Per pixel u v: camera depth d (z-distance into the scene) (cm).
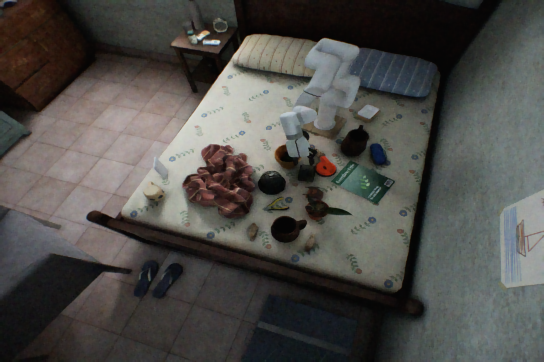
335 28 199.9
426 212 152.6
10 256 143.1
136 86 271.8
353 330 138.4
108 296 178.1
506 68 122.6
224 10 216.3
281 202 152.0
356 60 188.9
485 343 77.5
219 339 164.8
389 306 127.2
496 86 125.7
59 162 230.0
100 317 172.2
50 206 210.4
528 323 66.6
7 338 125.2
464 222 110.8
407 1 169.8
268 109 186.3
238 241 142.0
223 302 174.7
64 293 139.8
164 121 249.0
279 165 163.7
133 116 252.8
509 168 95.1
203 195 144.7
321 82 119.5
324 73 118.3
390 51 204.5
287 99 189.7
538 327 63.7
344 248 138.7
